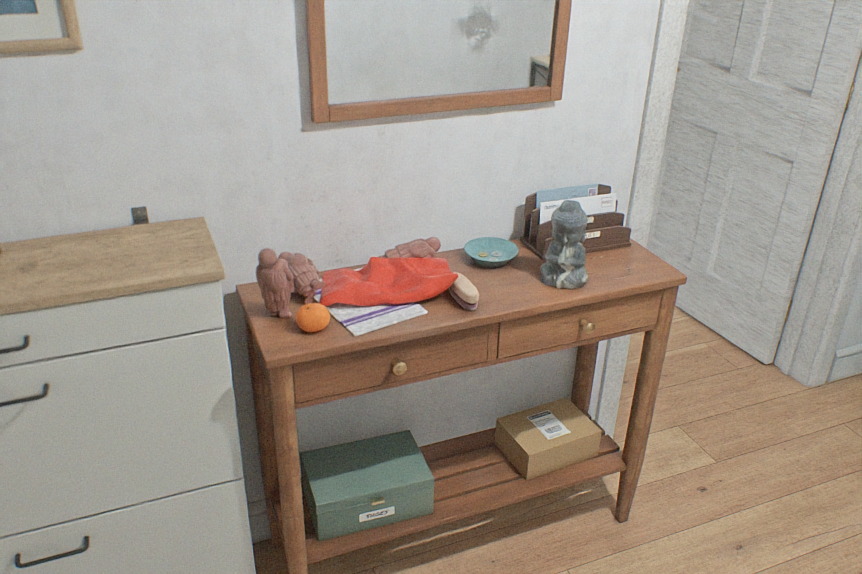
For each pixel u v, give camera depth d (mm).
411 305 1692
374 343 1585
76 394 1453
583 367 2276
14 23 1381
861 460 2511
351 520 1888
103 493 1575
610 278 1834
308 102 1661
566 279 1773
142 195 1615
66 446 1494
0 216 1526
